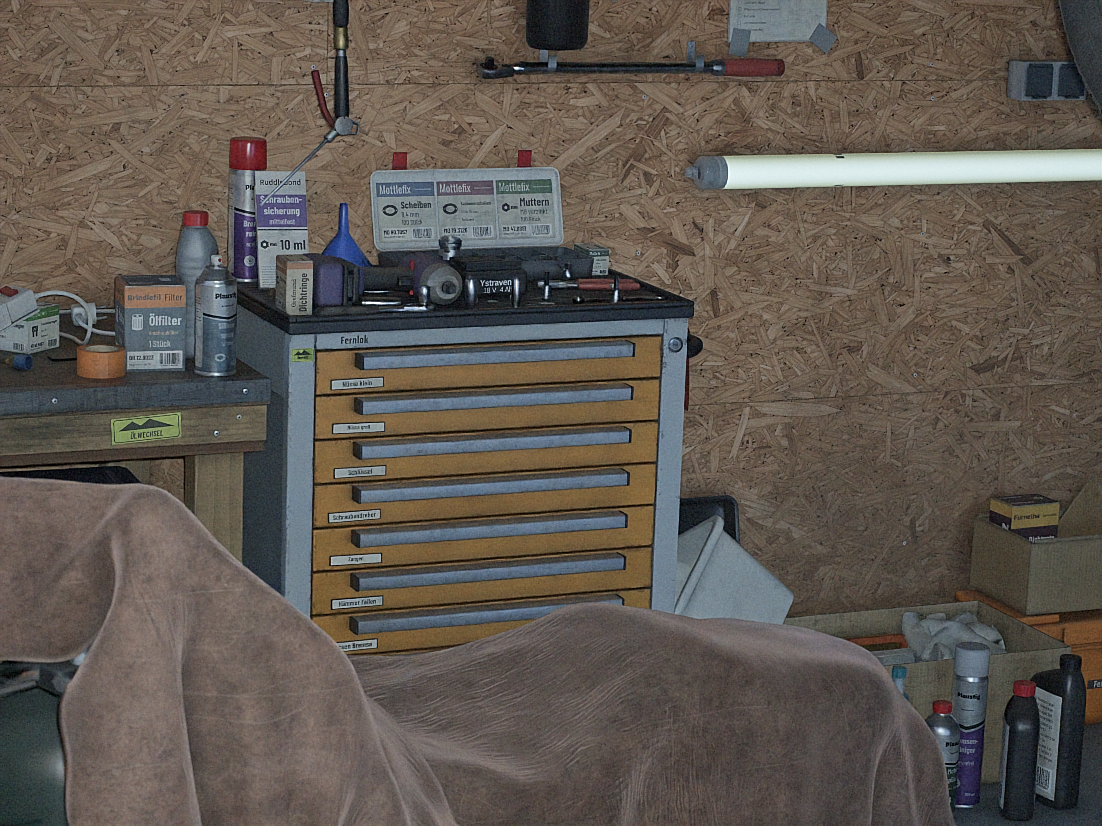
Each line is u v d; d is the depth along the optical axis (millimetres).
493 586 4662
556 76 5168
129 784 2232
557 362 4621
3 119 4783
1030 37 5550
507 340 4576
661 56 5243
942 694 5184
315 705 2311
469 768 2858
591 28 5175
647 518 4750
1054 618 5542
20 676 2395
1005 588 5594
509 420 4609
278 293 4511
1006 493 5760
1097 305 5749
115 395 4274
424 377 4533
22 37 4766
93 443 4282
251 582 2287
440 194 4949
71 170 4848
